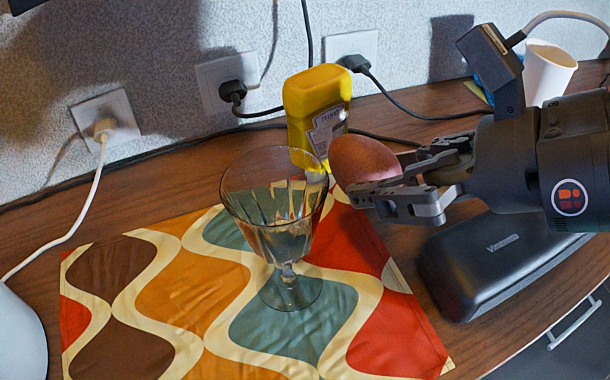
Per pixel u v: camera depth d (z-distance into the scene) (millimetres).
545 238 307
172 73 436
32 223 412
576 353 708
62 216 421
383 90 464
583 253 355
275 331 322
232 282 358
